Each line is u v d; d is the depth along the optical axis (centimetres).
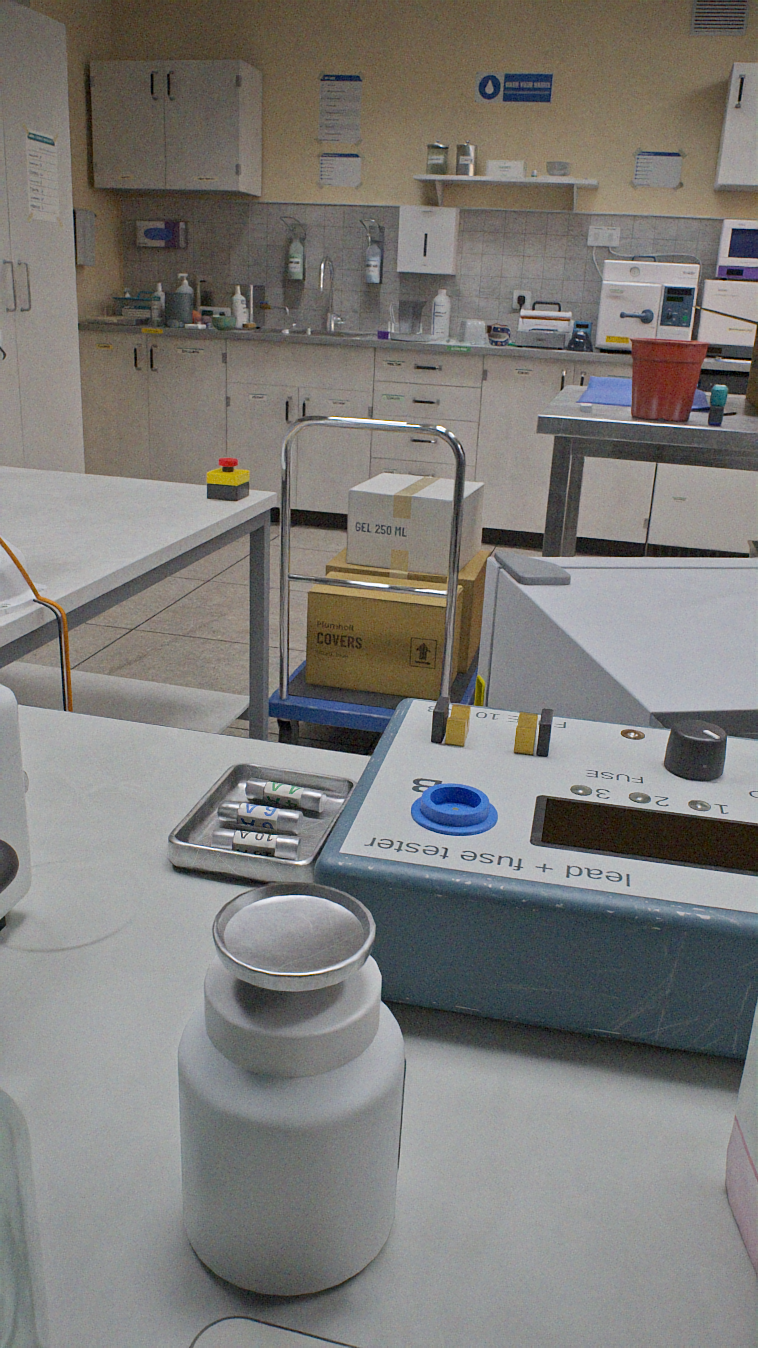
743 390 441.4
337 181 508.4
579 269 494.8
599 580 109.8
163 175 496.7
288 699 257.9
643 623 96.1
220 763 54.7
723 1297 26.5
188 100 482.5
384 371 475.2
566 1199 29.3
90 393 513.0
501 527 486.0
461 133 488.2
